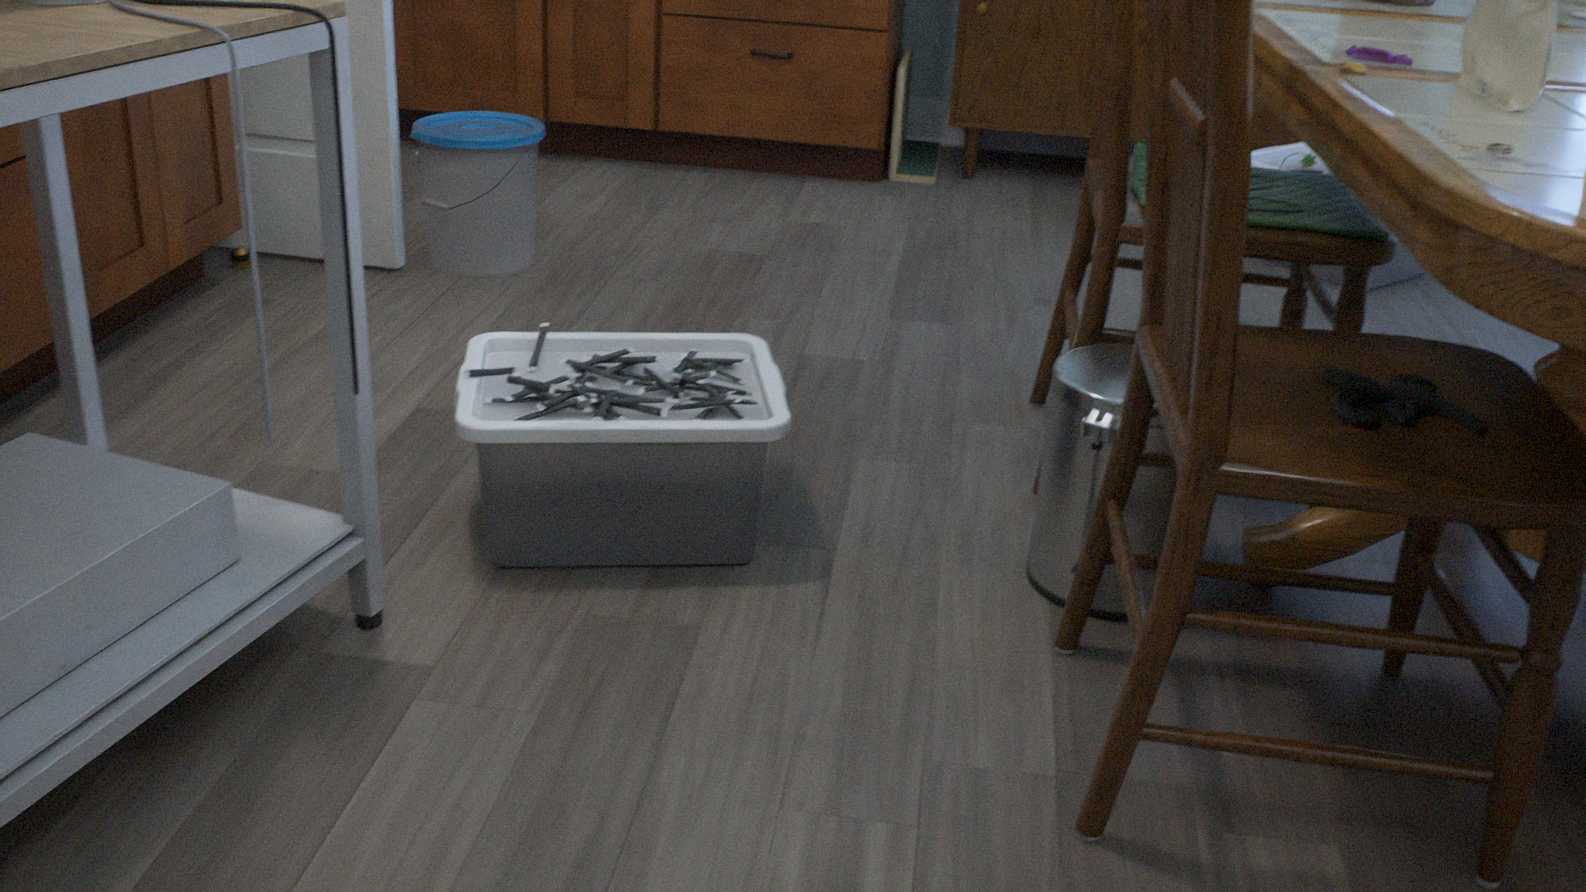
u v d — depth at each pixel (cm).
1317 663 194.0
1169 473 192.0
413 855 151.1
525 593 199.0
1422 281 350.1
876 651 190.9
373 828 154.5
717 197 381.4
